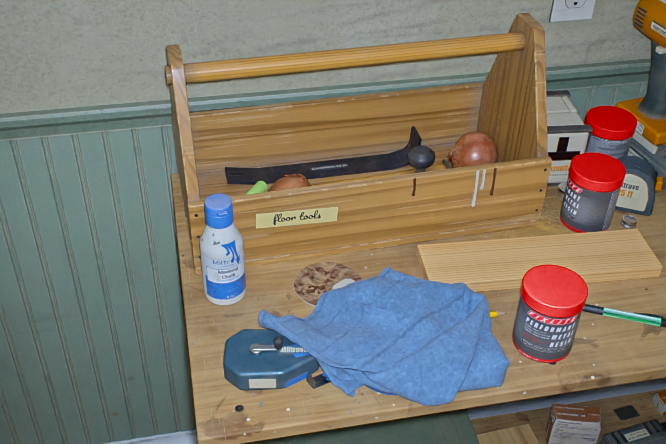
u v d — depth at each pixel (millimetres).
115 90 1253
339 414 958
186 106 1052
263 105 1266
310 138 1311
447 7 1281
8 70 1201
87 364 1580
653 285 1139
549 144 1262
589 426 1731
